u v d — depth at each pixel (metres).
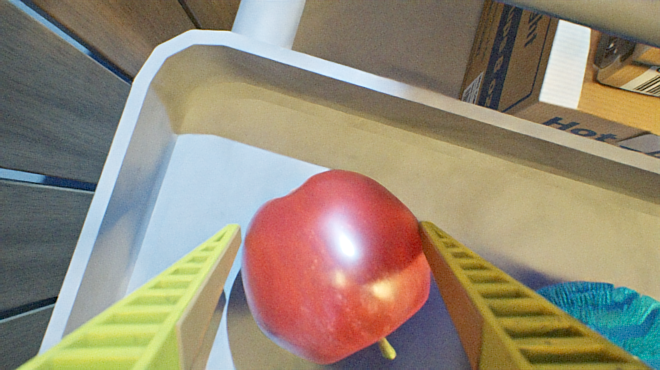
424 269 0.168
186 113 0.226
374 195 0.169
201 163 0.226
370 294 0.151
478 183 0.231
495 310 0.111
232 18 0.895
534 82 0.596
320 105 0.229
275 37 0.193
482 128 0.197
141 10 0.556
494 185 0.231
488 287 0.120
